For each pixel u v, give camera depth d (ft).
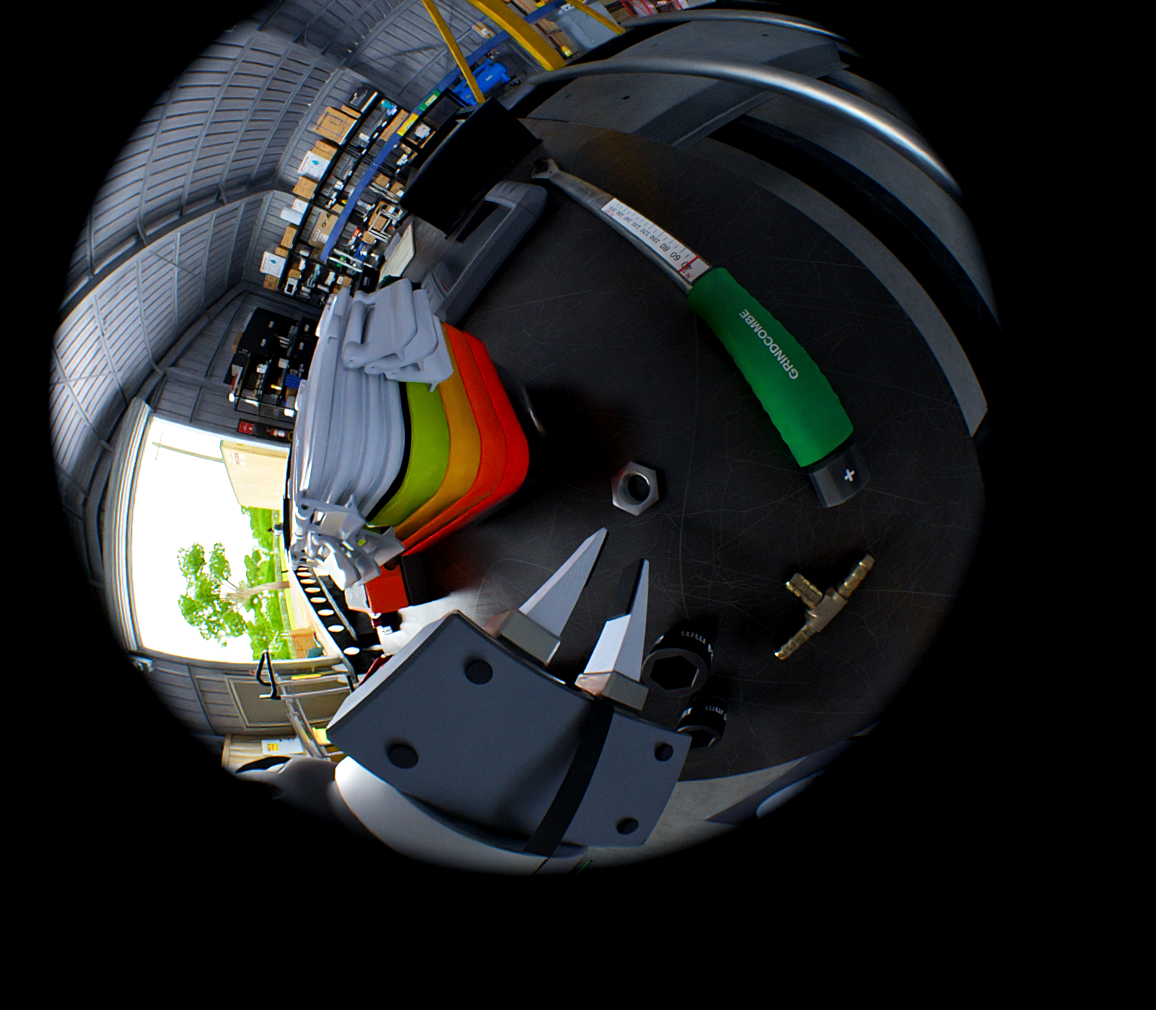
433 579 0.943
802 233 0.364
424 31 5.364
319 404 0.253
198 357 9.354
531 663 0.188
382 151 8.082
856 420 0.272
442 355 0.410
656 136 1.049
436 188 1.372
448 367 0.397
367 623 1.990
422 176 1.271
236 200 6.868
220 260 9.353
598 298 0.727
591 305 0.738
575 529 0.623
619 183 0.757
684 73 0.622
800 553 0.295
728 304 0.406
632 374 0.619
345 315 0.385
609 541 0.561
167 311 5.915
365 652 1.516
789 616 0.260
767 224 0.427
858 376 0.277
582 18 3.961
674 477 0.507
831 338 0.325
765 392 0.352
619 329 0.665
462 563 0.852
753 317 0.368
